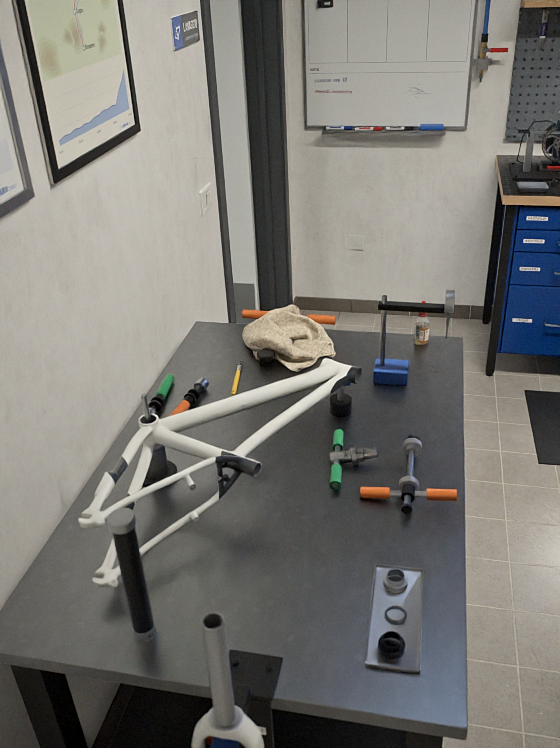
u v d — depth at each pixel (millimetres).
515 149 3481
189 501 1524
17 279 1359
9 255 1328
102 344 1733
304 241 3949
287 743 1661
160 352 2113
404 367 1885
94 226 1649
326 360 1739
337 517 1463
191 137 2240
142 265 1936
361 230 3850
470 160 3550
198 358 2050
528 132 3035
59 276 1511
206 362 2029
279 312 2067
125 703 2017
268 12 3208
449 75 3361
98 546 1419
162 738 1683
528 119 3380
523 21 3179
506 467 2860
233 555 1384
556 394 3284
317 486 1549
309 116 3587
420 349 2044
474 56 3310
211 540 1421
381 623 1230
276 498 1521
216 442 1701
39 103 1367
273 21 3223
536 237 3043
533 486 2756
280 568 1350
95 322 1688
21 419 1407
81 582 1340
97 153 1610
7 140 1283
